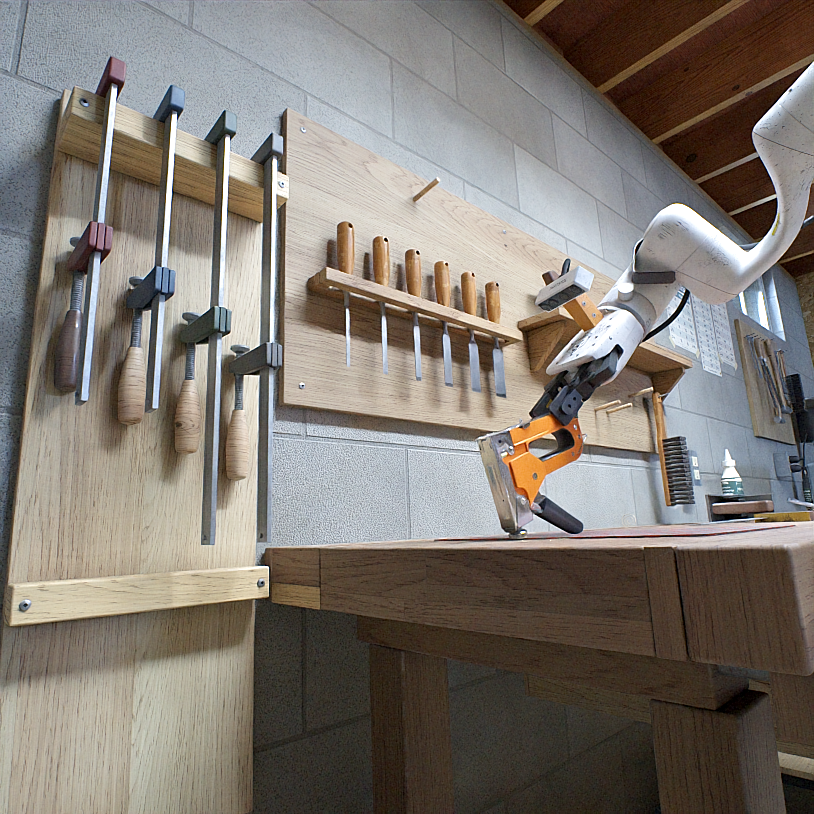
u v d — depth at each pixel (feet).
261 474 2.132
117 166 2.233
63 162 2.135
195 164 2.245
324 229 2.968
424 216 3.546
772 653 0.996
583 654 1.652
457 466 3.402
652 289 2.382
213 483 1.950
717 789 1.344
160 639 2.053
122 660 1.956
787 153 1.885
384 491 2.984
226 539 2.292
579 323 2.411
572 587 1.313
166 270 1.954
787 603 0.988
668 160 7.221
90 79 2.330
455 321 3.326
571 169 5.219
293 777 2.355
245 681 2.233
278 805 2.289
